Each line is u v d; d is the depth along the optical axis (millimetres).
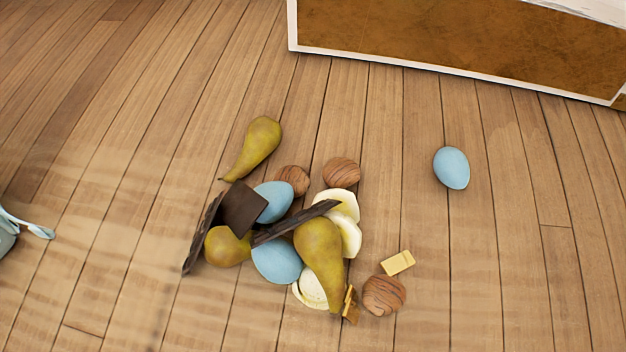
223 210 549
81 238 528
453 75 791
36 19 901
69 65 774
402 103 732
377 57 775
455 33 689
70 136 648
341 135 675
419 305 499
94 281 489
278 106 711
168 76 754
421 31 700
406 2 654
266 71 769
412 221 578
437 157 600
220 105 708
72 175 596
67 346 428
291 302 496
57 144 635
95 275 495
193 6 919
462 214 588
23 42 834
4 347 412
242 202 524
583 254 546
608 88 710
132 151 634
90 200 570
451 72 772
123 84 737
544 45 665
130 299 480
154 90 728
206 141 654
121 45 818
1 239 459
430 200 602
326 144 661
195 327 465
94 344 435
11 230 484
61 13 914
